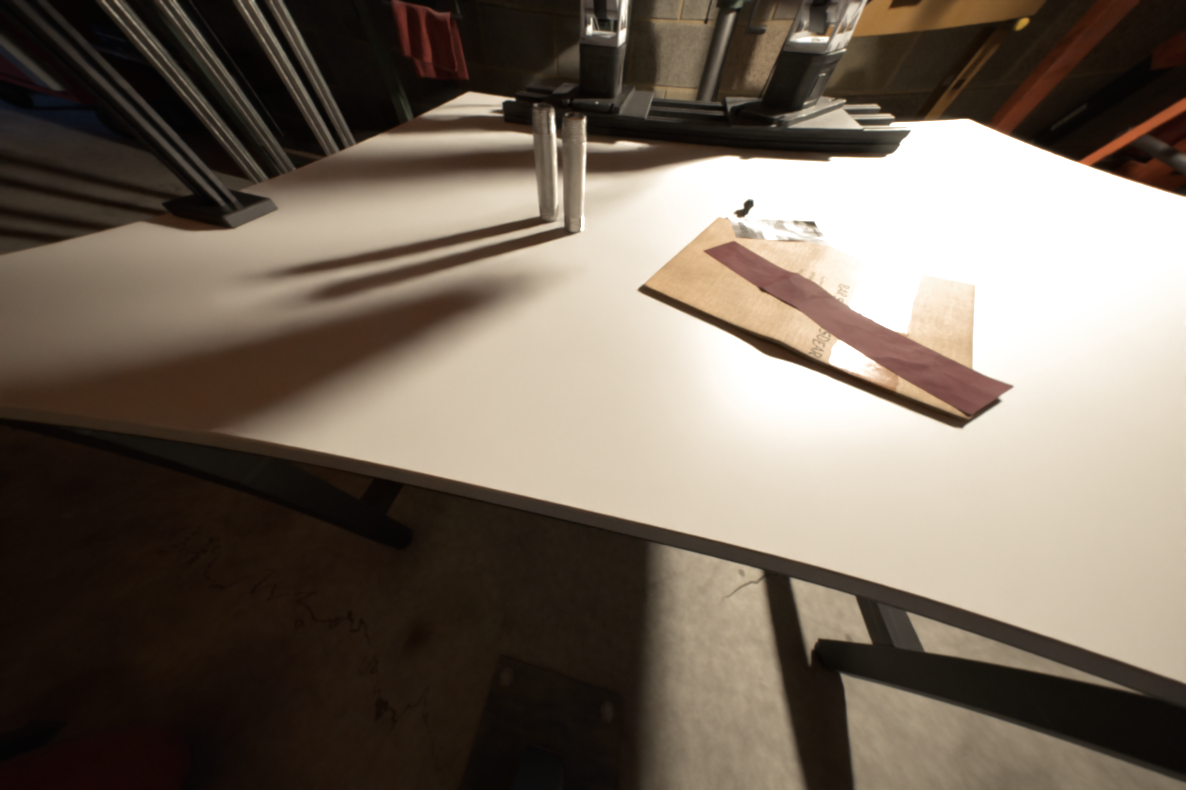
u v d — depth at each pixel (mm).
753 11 1347
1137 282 357
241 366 251
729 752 653
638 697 686
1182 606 185
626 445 221
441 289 325
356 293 314
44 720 692
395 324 289
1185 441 244
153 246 339
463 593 783
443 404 237
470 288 328
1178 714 375
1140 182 1258
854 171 574
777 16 1500
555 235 405
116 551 841
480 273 346
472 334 285
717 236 411
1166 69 1361
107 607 779
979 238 422
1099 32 1225
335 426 222
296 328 280
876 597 193
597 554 846
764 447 225
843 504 202
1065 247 403
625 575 818
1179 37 1332
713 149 643
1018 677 456
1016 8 1224
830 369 274
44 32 294
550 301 320
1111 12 1200
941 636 790
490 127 674
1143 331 312
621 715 670
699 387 257
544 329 293
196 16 1802
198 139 2419
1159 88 1560
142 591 792
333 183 463
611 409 240
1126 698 395
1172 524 209
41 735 672
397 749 641
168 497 913
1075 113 1484
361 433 219
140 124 328
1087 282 359
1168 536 205
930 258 393
